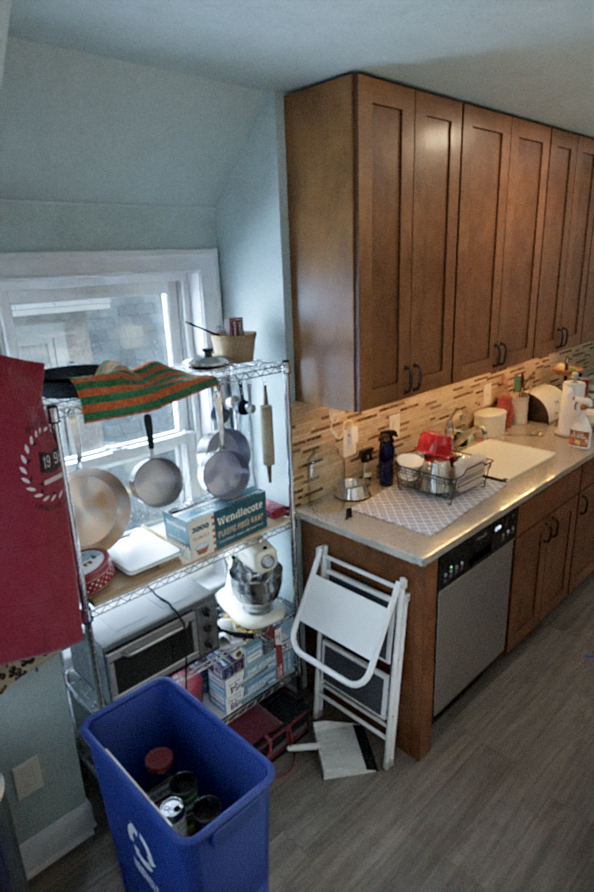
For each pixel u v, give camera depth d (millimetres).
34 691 1821
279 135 2019
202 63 1679
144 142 1897
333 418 2487
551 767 2250
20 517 1525
